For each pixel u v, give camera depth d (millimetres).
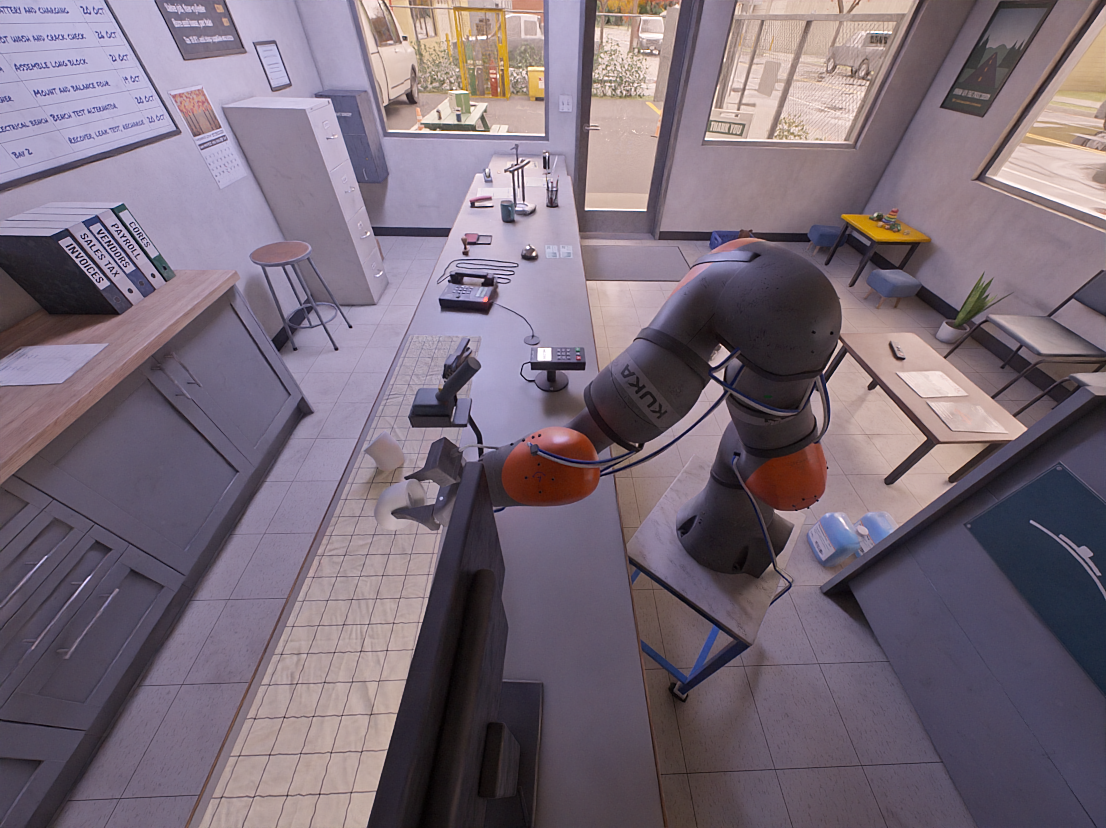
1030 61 2817
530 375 1293
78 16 1636
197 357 1627
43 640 1121
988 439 1823
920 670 1315
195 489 1614
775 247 501
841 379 2790
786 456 697
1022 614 1030
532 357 1183
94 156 1685
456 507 430
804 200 4218
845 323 3319
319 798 588
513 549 871
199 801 584
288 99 2580
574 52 3311
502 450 634
